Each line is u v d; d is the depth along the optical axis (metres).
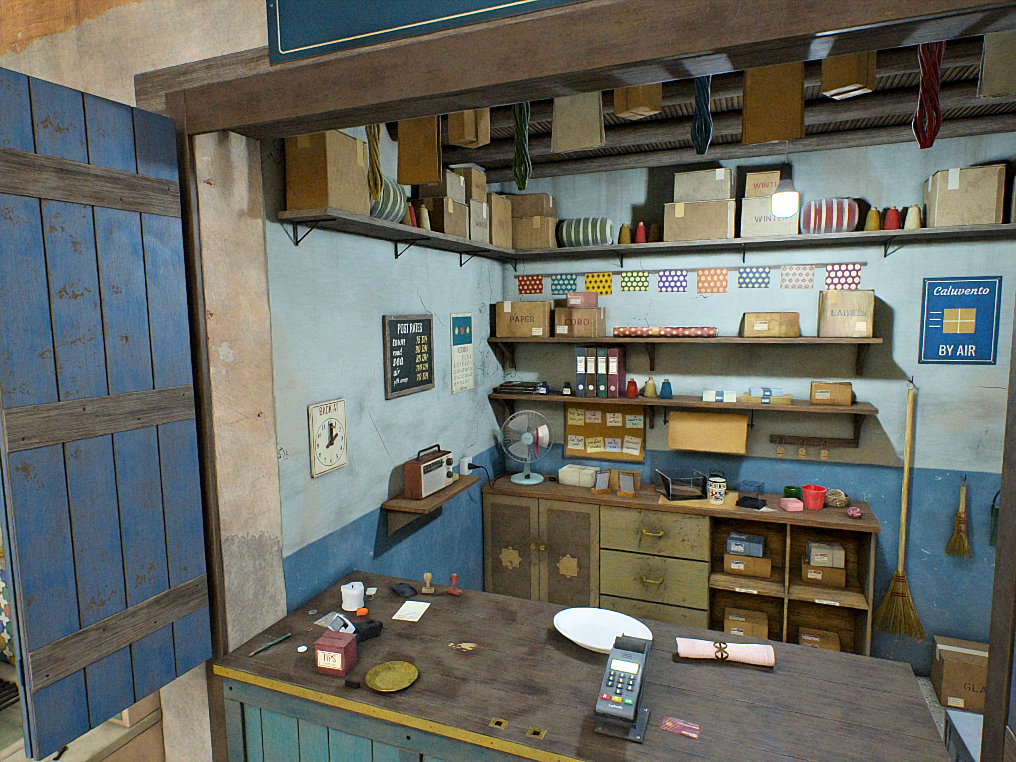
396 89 1.409
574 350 3.606
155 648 1.621
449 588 2.189
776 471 3.269
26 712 1.374
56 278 1.375
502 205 3.208
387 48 1.413
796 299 3.145
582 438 3.634
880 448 3.078
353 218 2.011
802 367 3.169
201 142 1.700
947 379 2.943
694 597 3.132
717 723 1.483
